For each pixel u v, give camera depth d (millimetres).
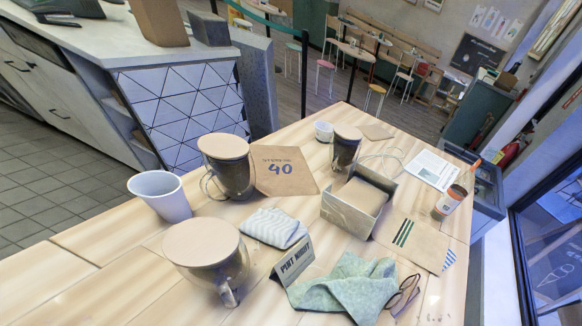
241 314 337
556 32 2211
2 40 1084
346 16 4849
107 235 349
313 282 398
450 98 5203
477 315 1112
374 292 376
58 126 1564
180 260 239
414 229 573
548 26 2634
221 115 1521
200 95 1329
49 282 292
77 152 1635
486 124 2727
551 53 2096
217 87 1399
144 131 1167
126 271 327
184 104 1272
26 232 1228
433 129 4252
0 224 1215
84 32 971
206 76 1306
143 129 1157
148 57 1015
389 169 735
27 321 264
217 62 1324
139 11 998
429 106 4697
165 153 1310
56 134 1677
